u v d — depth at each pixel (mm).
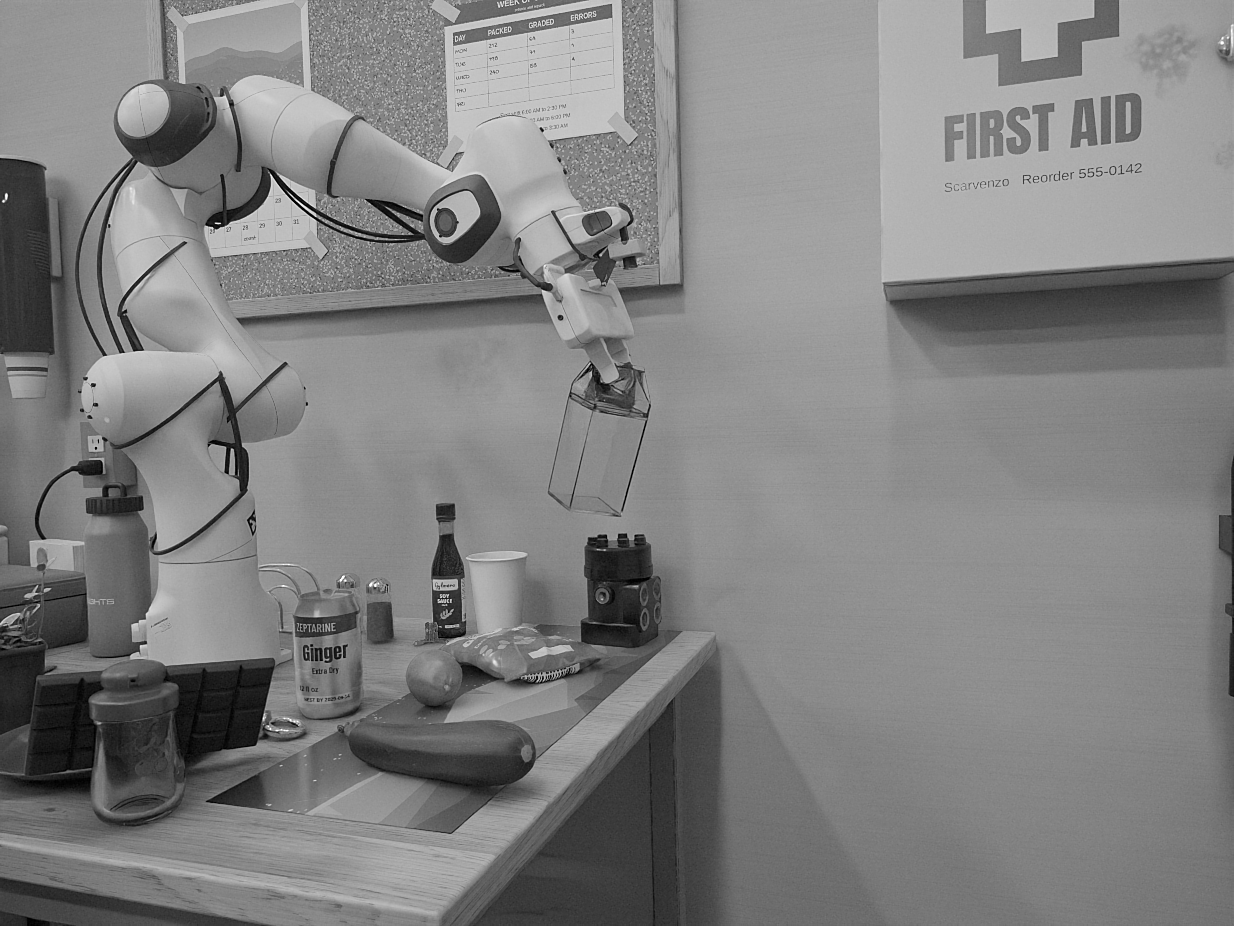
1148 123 968
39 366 1582
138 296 1079
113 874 617
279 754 815
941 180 1036
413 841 634
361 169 1116
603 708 925
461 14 1351
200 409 1045
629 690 986
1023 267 1013
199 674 743
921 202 1044
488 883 597
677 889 1213
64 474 1509
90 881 624
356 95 1416
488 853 613
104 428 1003
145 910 678
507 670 1005
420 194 1164
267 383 1110
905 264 1052
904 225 1051
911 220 1048
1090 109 985
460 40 1354
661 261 1267
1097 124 983
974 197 1026
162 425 1016
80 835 657
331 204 1440
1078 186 992
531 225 994
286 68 1452
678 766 1217
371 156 1117
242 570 1086
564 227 989
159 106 1056
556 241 991
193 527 1052
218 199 1175
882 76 1050
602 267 1013
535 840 670
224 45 1487
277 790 729
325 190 1120
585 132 1300
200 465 1045
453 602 1254
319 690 904
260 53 1466
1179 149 961
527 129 1000
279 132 1084
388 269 1413
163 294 1076
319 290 1455
